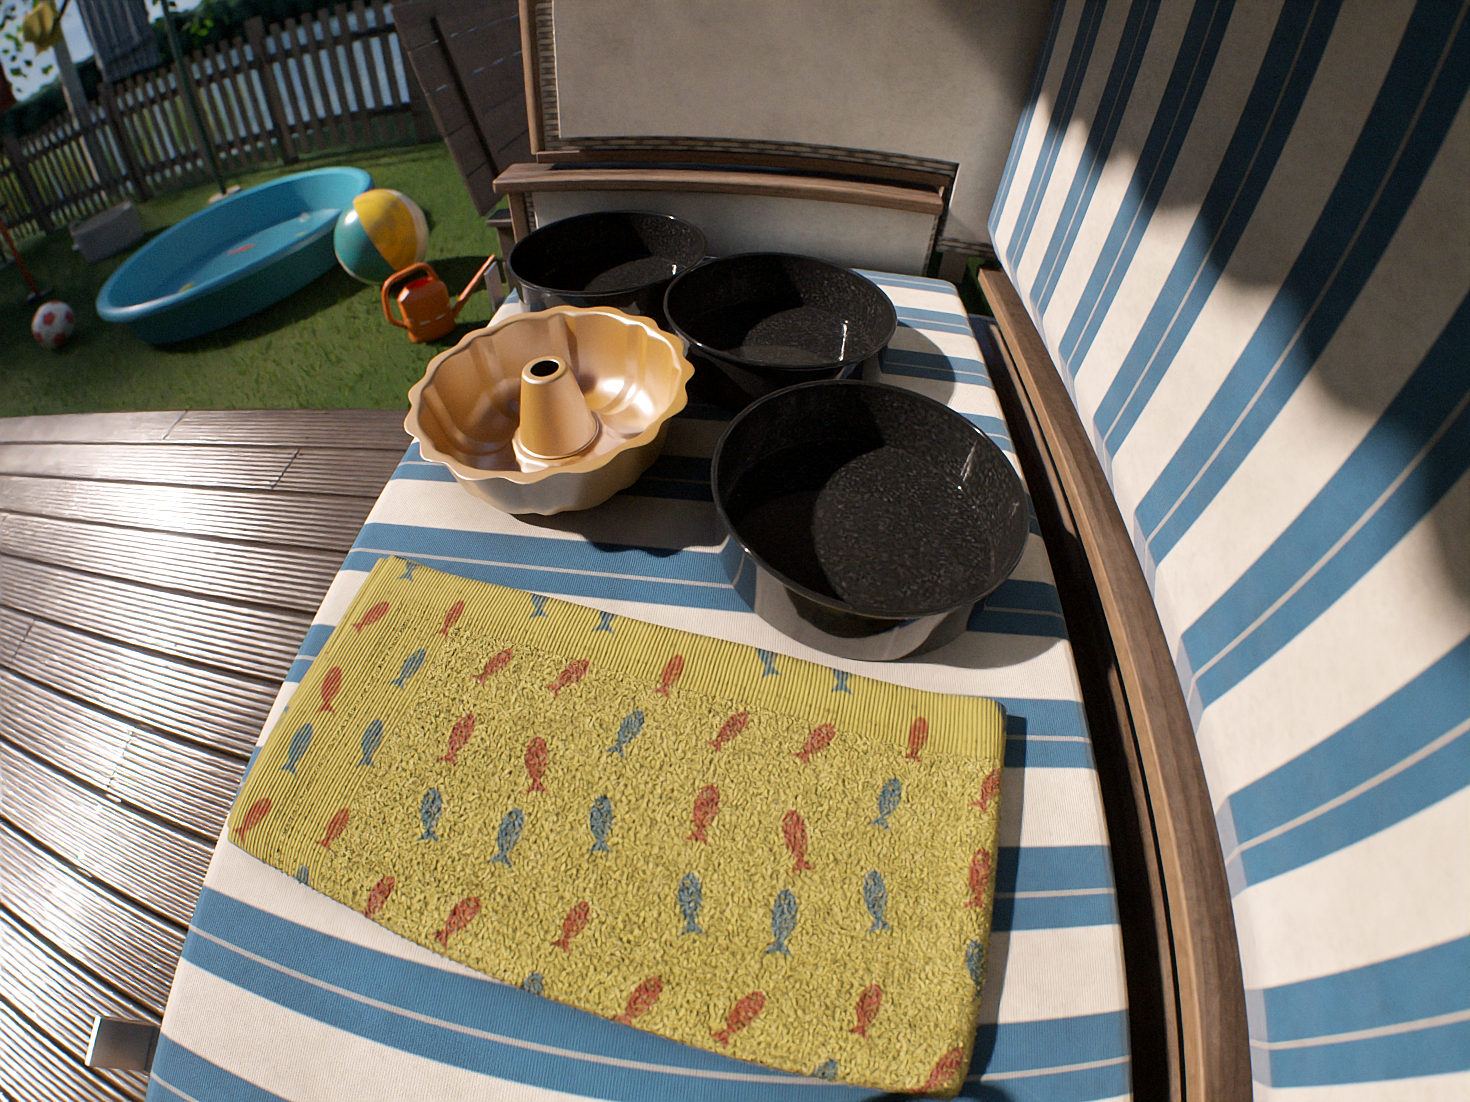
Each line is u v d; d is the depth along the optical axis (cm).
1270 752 25.4
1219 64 28.4
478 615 43.6
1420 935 13.5
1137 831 42.0
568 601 47.2
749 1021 28.0
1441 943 12.4
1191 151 33.3
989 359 82.2
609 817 35.2
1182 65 32.4
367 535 50.9
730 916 31.8
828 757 37.9
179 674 93.7
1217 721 30.1
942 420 53.4
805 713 39.7
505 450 56.6
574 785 36.3
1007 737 40.7
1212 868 31.5
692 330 71.3
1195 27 29.8
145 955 62.5
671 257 82.6
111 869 69.5
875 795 36.3
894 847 34.3
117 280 175.9
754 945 30.8
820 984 29.4
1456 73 11.7
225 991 27.2
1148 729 38.2
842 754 38.0
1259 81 25.1
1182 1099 29.3
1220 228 31.3
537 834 34.3
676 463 57.0
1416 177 15.8
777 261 71.7
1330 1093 14.4
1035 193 60.3
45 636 95.5
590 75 67.6
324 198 233.5
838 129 71.0
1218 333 32.4
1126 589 45.9
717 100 69.5
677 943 30.7
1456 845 13.2
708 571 49.3
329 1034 26.9
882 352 60.8
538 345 60.9
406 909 30.7
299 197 232.7
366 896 31.0
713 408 62.2
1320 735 22.2
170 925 66.4
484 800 35.4
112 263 238.0
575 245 81.3
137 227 252.9
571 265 82.6
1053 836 36.1
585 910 31.7
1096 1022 28.4
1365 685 20.0
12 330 201.6
